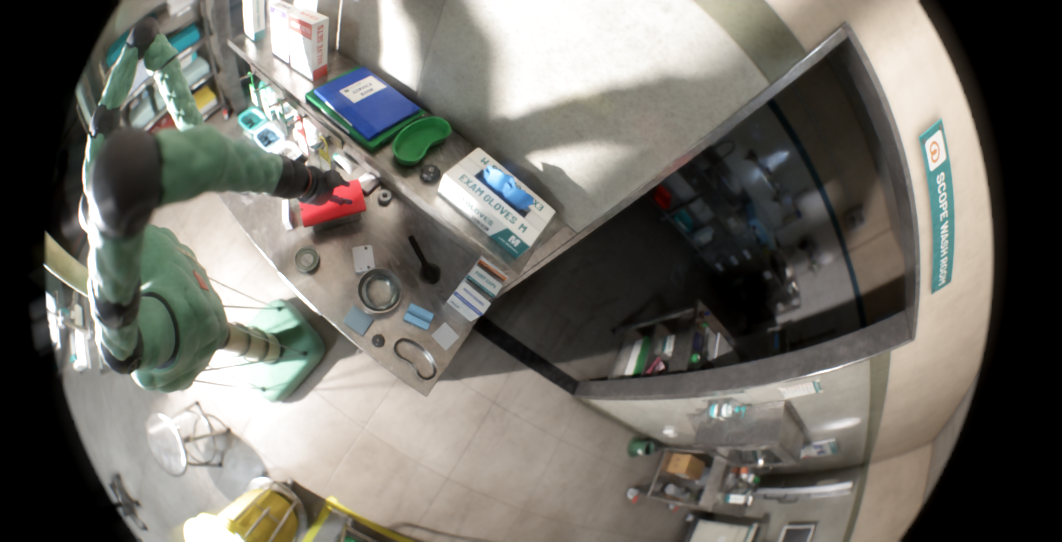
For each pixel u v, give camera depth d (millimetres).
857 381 506
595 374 2151
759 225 2692
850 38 130
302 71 559
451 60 561
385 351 864
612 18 362
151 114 638
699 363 1465
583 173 641
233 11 1022
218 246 1243
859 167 1621
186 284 349
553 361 2044
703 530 1634
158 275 282
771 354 2326
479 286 962
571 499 1654
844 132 1560
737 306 3652
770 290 2994
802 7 165
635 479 1916
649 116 468
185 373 342
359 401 1402
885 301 1423
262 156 290
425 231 1085
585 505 1668
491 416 1705
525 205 615
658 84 414
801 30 195
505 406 1770
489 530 1352
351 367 1458
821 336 2236
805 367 686
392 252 998
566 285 2347
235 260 1291
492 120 647
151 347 192
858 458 754
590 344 2236
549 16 405
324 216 842
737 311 3574
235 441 901
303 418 1201
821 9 140
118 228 63
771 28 228
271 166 319
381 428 1394
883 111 156
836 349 587
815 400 711
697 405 1221
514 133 648
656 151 512
